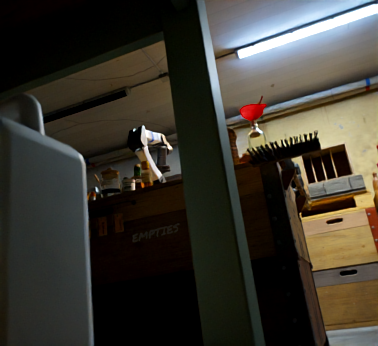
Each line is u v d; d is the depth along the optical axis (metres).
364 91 4.073
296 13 2.962
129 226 1.858
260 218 1.639
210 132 0.468
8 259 0.277
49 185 0.333
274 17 2.974
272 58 3.478
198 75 0.496
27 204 0.305
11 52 0.680
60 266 0.321
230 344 0.396
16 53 0.674
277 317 1.517
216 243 0.429
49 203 0.328
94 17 0.627
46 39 0.655
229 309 0.406
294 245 1.561
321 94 3.999
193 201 0.452
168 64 0.518
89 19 0.630
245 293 0.405
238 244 0.424
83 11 0.640
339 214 3.052
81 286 0.338
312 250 3.056
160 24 0.573
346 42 3.392
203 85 0.489
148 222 1.827
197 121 0.478
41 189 0.323
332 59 3.614
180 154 0.475
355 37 3.340
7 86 0.660
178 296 1.684
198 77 0.495
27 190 0.309
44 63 0.642
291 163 1.677
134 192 1.894
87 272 0.351
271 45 3.181
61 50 0.635
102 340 1.760
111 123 4.249
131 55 3.189
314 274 3.008
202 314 0.414
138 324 1.717
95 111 3.964
